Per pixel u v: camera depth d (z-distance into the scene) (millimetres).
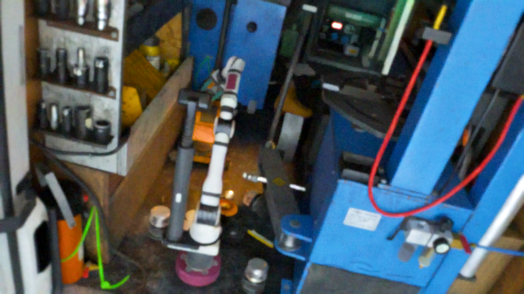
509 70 1060
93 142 1210
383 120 1476
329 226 1370
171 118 2056
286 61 3802
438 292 1518
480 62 1053
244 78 2737
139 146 1414
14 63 862
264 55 2646
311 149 1828
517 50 1033
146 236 1710
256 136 2574
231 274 1643
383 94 1654
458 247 1289
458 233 1284
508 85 1080
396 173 1245
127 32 1134
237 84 1553
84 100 1211
